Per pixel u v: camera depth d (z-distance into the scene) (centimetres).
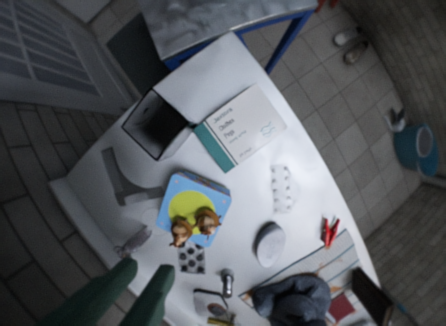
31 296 14.8
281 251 31.4
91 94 67.6
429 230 82.2
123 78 113.3
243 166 32.0
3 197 18.9
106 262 30.6
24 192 23.3
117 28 108.1
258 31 106.6
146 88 113.7
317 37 105.3
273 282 35.1
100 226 34.9
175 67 37.2
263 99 27.1
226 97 30.5
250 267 34.9
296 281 32.7
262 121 27.5
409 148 96.3
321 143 115.3
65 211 29.4
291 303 28.5
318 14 102.5
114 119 73.8
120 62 111.3
